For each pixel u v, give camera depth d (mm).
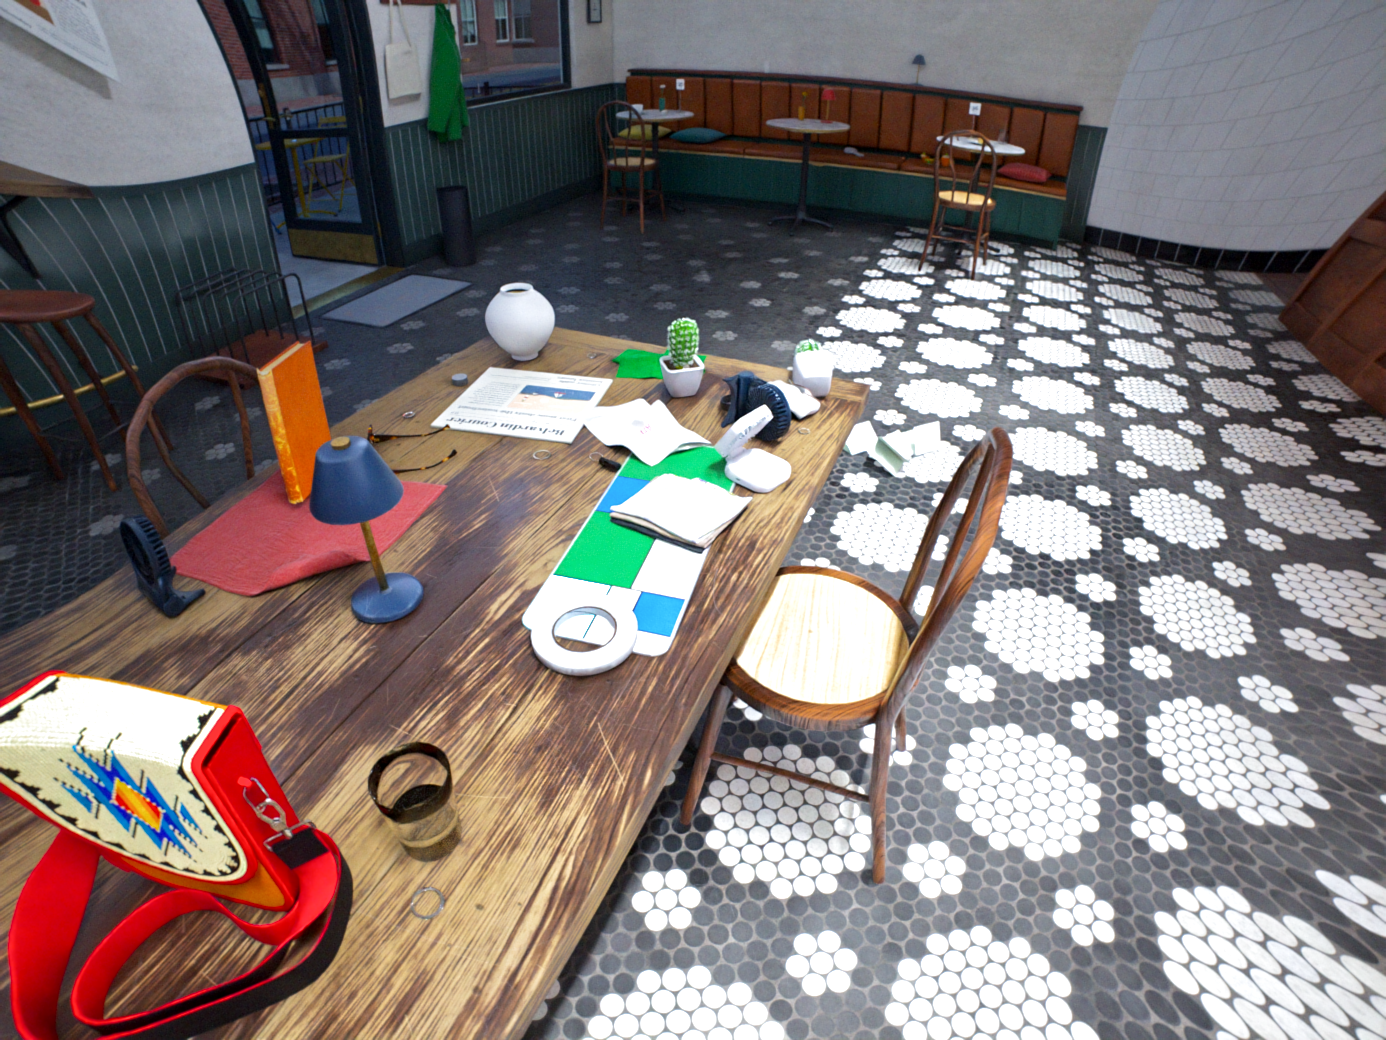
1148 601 2097
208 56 3160
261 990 541
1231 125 4724
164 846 562
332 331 3835
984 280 4540
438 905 642
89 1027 540
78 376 2977
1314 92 4591
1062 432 2933
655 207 6057
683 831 1526
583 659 868
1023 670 1888
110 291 3009
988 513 968
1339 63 4535
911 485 2607
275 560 1045
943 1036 1175
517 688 853
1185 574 2196
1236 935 1317
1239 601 2086
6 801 720
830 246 5107
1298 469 2729
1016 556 2276
